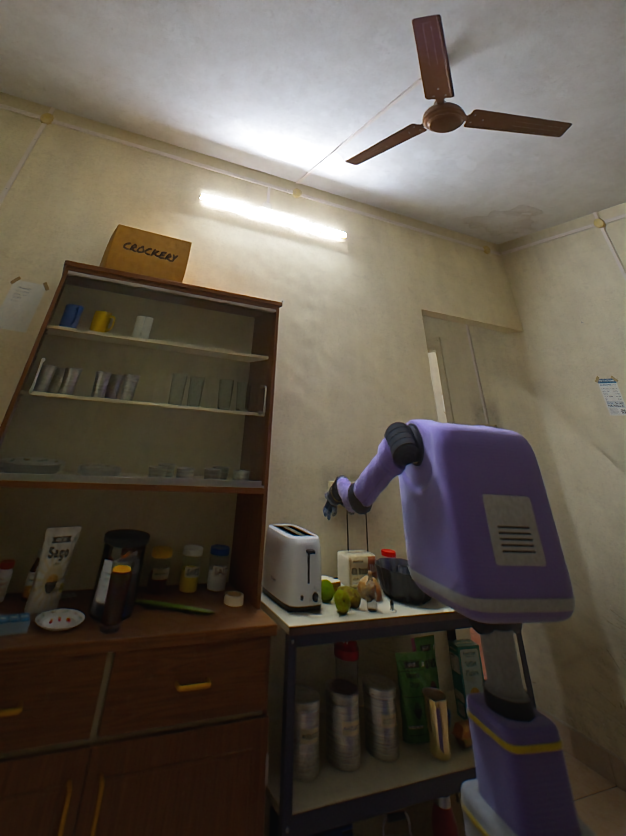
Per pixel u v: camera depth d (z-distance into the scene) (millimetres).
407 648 1789
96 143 2454
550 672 2392
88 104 2397
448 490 1265
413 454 1401
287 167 2822
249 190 2767
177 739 1130
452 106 1686
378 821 1478
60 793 1005
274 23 1801
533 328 3137
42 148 2290
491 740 1059
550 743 1040
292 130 2456
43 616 1233
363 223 3069
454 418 3475
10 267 1910
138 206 2354
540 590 1161
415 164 2665
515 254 3477
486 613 1102
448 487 1269
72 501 1566
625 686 2115
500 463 1335
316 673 1617
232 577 1623
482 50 1837
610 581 2295
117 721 1102
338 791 1225
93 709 1096
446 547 1209
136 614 1318
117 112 2441
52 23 1900
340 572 1750
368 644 1737
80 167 2327
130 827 1024
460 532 1198
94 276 1783
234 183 2743
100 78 2197
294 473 1964
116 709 1112
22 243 1987
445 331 3854
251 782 1144
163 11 1793
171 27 1865
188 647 1233
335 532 1906
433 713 1432
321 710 1567
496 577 1146
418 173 2755
